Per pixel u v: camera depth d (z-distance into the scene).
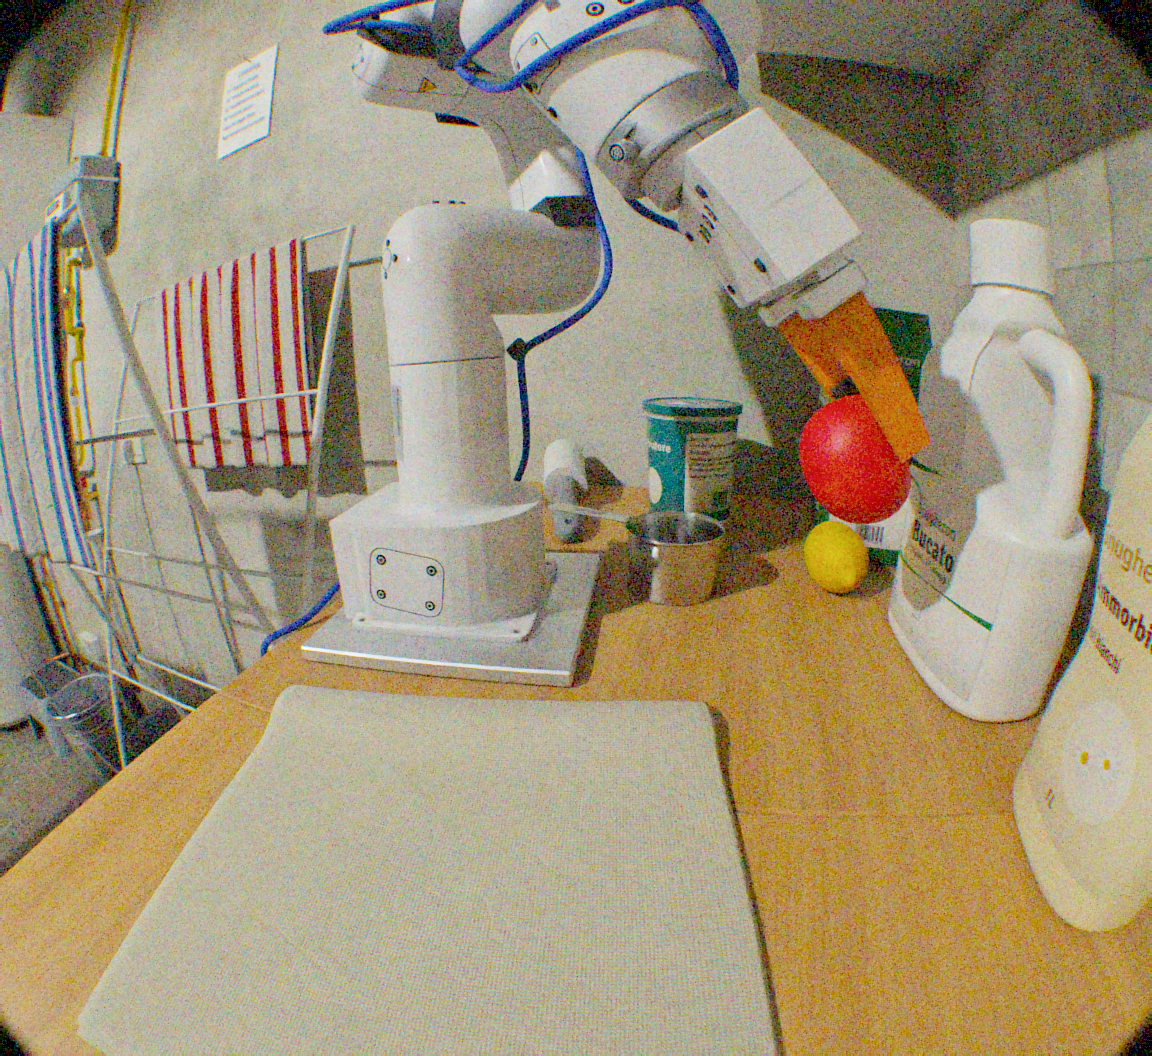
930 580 0.299
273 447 0.797
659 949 0.160
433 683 0.330
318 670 0.340
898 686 0.302
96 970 0.112
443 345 0.318
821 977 0.141
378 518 0.358
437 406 0.331
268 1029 0.115
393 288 0.311
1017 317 0.217
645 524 0.468
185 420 0.845
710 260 0.266
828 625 0.381
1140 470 0.124
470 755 0.262
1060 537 0.210
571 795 0.238
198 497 0.477
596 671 0.342
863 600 0.415
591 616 0.410
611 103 0.180
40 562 1.333
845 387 0.262
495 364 0.344
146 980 0.116
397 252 0.299
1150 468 0.117
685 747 0.259
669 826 0.218
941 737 0.252
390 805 0.229
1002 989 0.111
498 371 0.349
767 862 0.197
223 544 0.518
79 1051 0.078
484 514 0.357
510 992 0.144
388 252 0.303
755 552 0.520
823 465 0.232
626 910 0.178
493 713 0.283
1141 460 0.123
